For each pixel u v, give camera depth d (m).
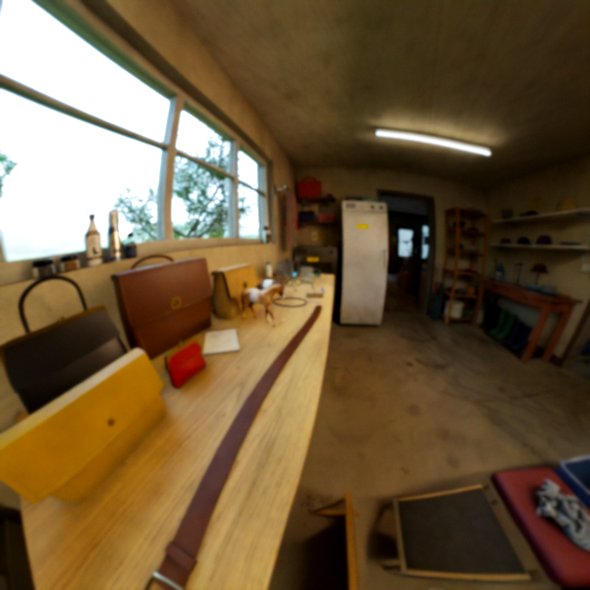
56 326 0.179
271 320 0.717
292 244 1.979
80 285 0.303
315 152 2.030
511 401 0.593
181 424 0.243
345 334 2.306
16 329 0.142
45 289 0.207
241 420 0.268
